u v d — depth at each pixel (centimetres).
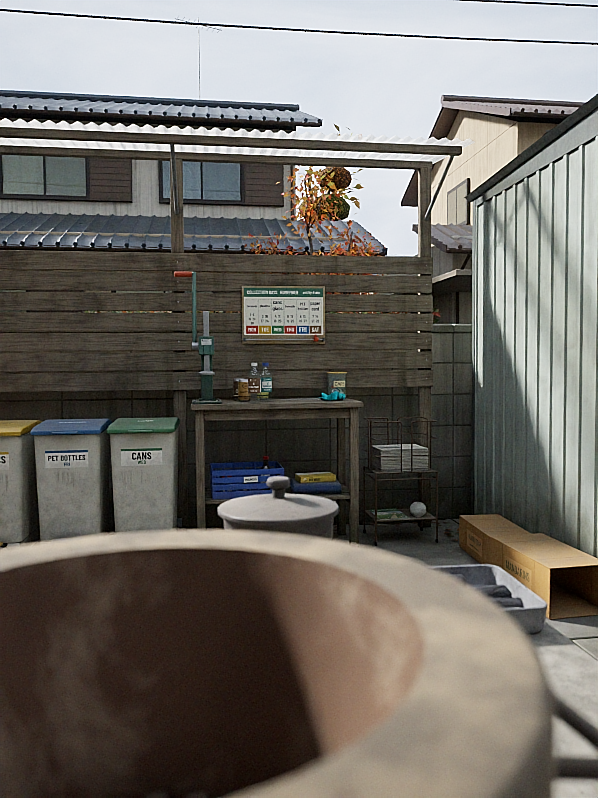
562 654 72.9
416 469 365.2
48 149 356.4
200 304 370.3
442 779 14.5
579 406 283.3
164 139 320.6
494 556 296.9
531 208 324.1
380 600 27.0
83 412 384.7
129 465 321.3
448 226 1267.2
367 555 31.4
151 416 390.5
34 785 29.0
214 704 31.7
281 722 30.3
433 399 415.2
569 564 257.8
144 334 366.6
